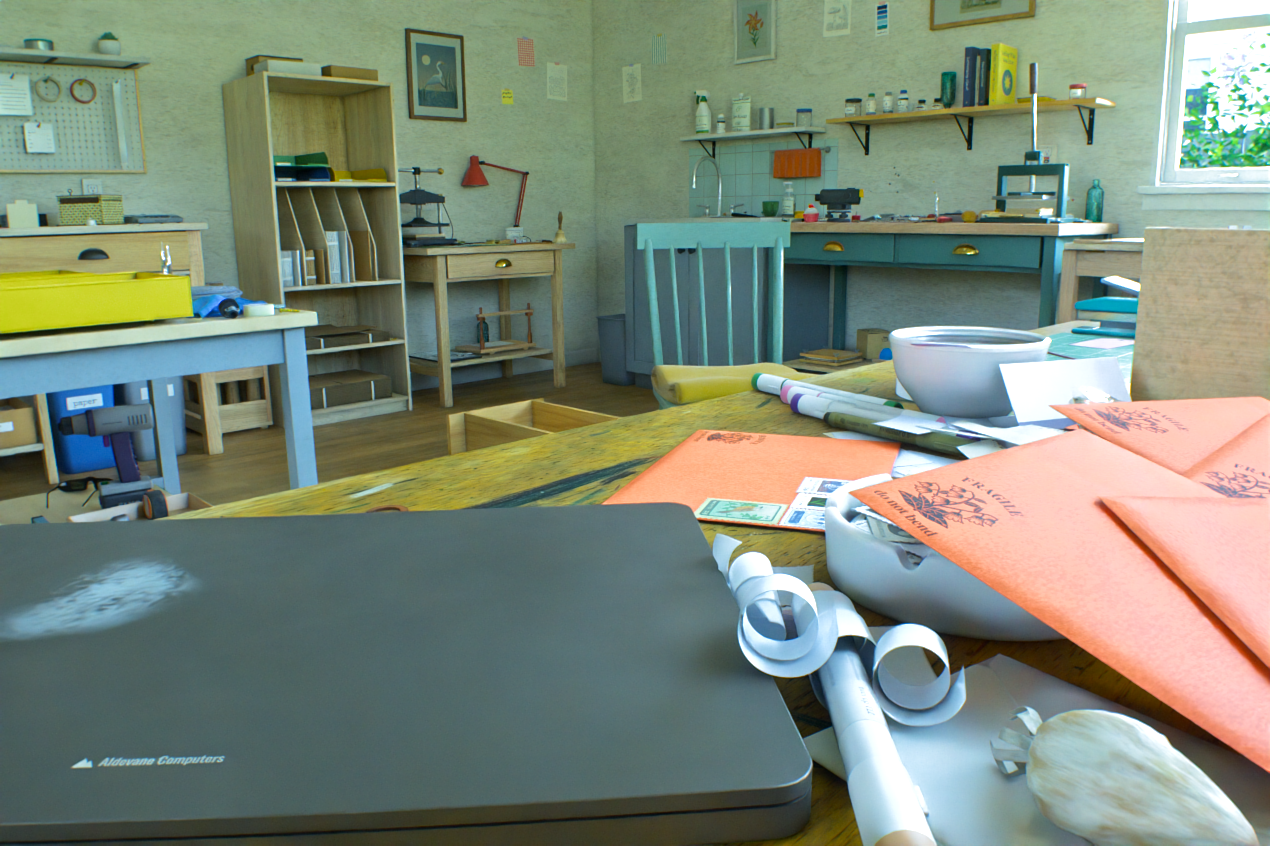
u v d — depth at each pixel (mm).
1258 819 210
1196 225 3379
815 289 4486
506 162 5172
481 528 392
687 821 211
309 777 216
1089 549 289
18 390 1491
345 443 3810
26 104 3474
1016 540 291
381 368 4575
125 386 3468
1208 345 590
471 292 5139
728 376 2372
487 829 207
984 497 316
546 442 608
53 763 220
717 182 4970
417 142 4767
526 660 275
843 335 4526
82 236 3186
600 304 5787
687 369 2371
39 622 300
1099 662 300
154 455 3567
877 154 4274
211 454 3641
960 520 301
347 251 4165
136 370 1618
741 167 4840
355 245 4281
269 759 223
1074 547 290
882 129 4235
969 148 3954
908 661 300
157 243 3366
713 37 4833
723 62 4814
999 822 214
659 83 5150
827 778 241
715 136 4717
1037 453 353
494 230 5184
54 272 2289
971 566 277
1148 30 3381
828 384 802
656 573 341
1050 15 3623
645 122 5273
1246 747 213
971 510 307
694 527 391
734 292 4330
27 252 3073
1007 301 3950
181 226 3406
